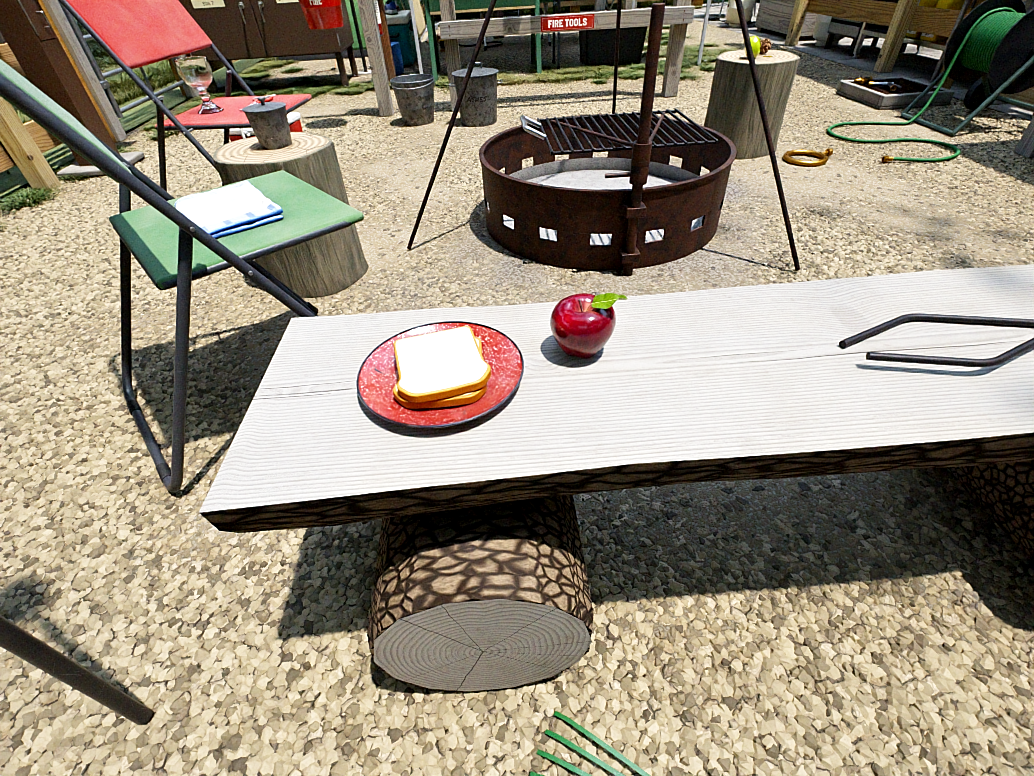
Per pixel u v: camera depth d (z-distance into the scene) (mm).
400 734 722
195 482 1089
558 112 3356
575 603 610
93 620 866
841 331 654
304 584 899
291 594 885
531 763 685
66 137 664
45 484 1105
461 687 731
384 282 1714
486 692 753
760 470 534
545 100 3631
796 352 626
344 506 506
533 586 580
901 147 2516
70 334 1562
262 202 1063
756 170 2357
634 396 579
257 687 775
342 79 4308
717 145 1928
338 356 664
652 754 691
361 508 512
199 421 1238
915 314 659
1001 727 693
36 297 1752
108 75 3249
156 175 2739
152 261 917
